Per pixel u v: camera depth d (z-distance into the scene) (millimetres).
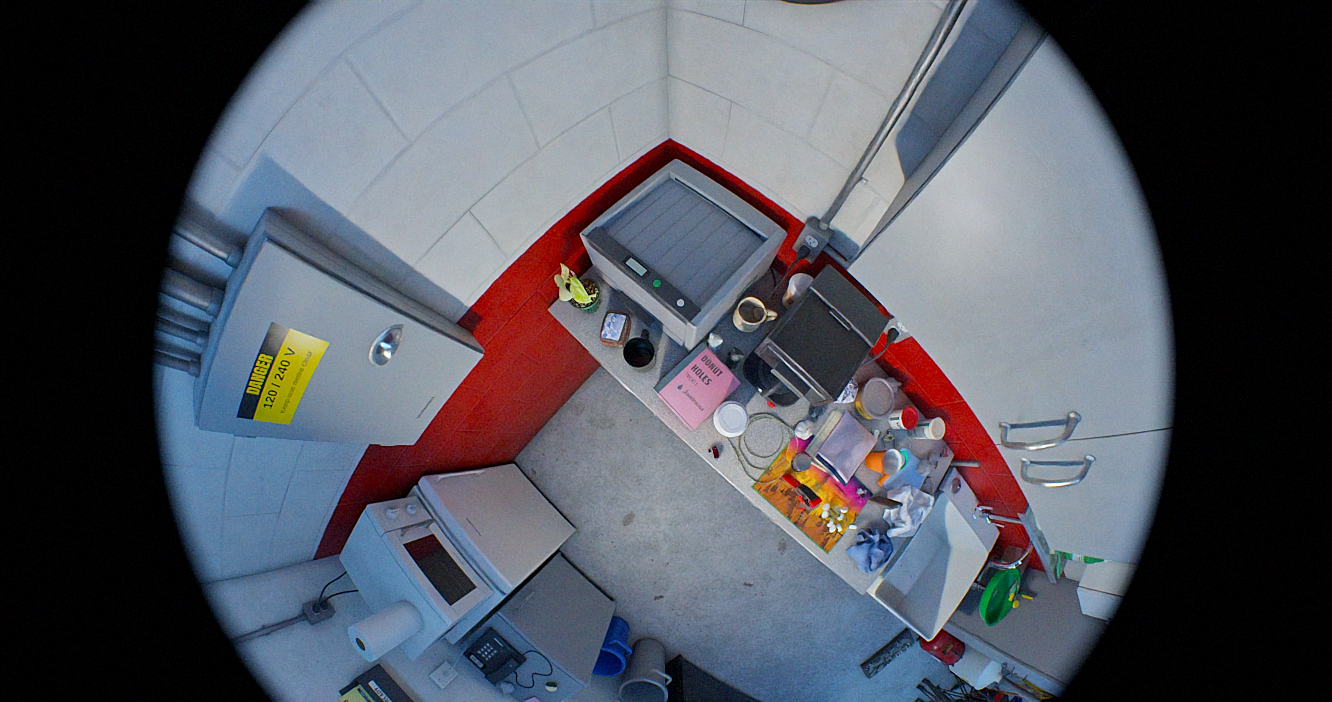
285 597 358
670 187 833
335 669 335
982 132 122
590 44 397
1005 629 578
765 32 355
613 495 1739
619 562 1658
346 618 530
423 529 821
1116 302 79
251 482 290
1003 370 255
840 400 858
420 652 571
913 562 1090
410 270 494
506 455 1638
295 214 220
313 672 256
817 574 1596
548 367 1345
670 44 496
